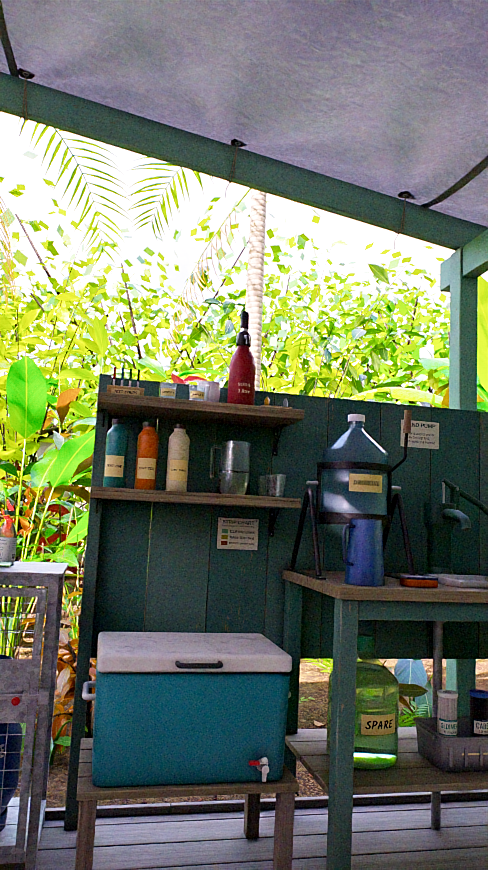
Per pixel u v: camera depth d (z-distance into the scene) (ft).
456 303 9.389
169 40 6.927
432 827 7.567
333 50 6.516
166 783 5.873
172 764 5.898
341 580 6.894
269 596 8.015
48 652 6.367
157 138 8.652
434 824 7.555
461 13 5.806
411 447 8.648
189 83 7.583
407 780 6.453
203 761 5.959
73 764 7.186
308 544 8.196
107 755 5.785
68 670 10.836
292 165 9.038
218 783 5.989
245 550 8.013
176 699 5.953
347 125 7.726
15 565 7.018
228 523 7.991
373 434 8.551
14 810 6.948
